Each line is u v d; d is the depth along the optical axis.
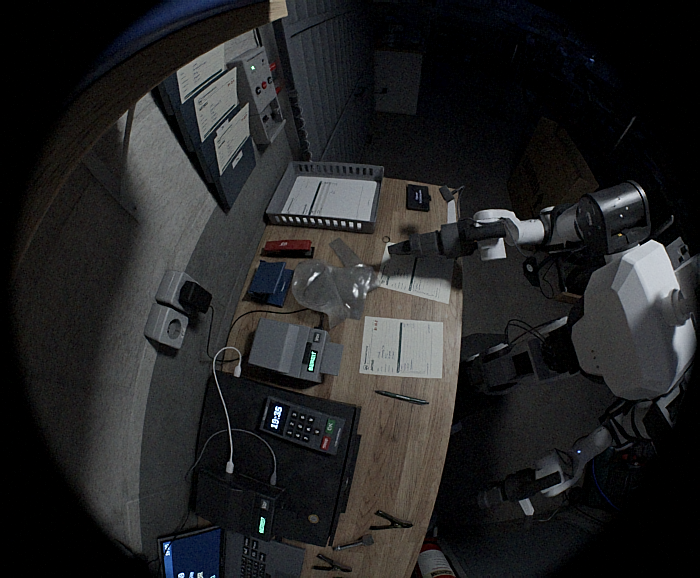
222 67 0.317
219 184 0.463
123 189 0.237
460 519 1.066
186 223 0.433
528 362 0.694
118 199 0.248
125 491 0.234
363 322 0.654
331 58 0.904
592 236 0.326
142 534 0.223
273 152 0.726
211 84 0.317
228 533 0.409
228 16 0.073
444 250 0.570
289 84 0.600
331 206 0.802
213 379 0.511
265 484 0.396
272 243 0.716
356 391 0.587
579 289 1.507
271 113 0.605
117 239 0.269
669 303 0.160
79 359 0.204
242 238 0.670
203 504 0.313
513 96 2.651
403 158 2.237
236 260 0.659
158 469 0.344
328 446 0.423
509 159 2.257
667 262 0.190
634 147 1.308
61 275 0.172
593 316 0.324
